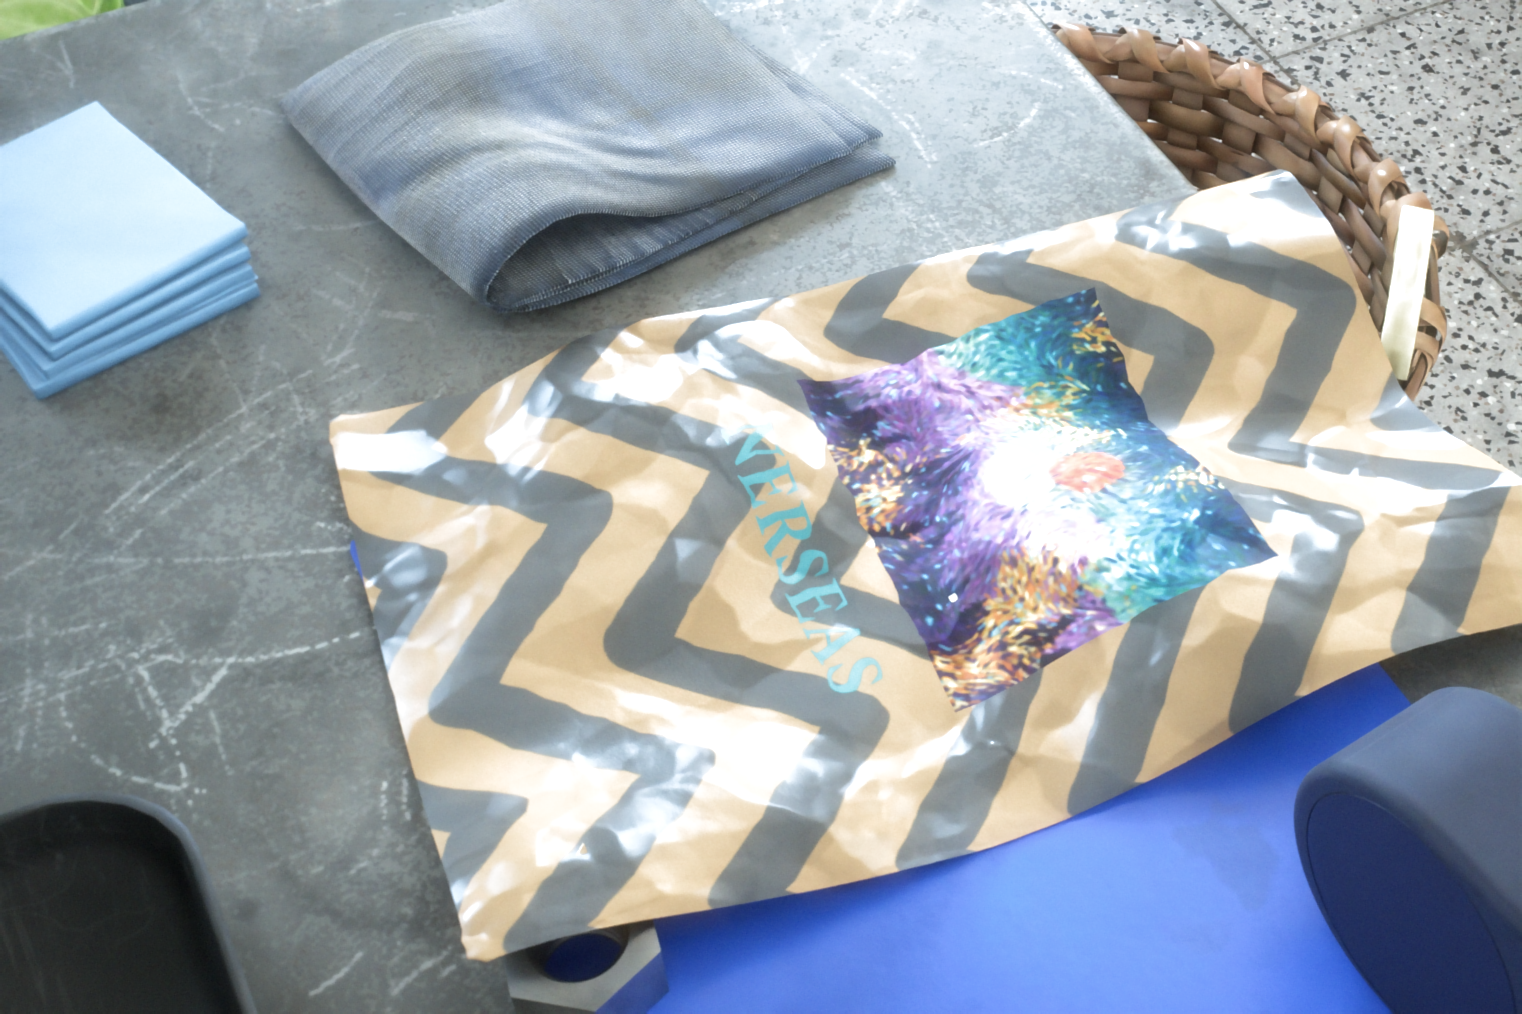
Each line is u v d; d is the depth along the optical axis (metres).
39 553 0.528
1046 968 0.453
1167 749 0.484
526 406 0.556
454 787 0.474
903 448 0.554
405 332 0.584
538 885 0.440
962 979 0.451
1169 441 0.552
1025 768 0.485
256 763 0.486
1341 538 0.509
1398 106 2.043
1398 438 0.555
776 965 0.452
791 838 0.461
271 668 0.505
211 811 0.477
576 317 0.590
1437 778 0.410
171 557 0.528
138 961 0.447
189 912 0.450
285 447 0.554
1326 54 2.098
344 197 0.623
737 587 0.521
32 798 0.478
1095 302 0.581
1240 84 1.547
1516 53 2.105
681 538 0.525
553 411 0.551
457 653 0.502
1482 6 2.159
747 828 0.461
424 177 0.607
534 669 0.497
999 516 0.524
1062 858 0.472
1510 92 2.061
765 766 0.476
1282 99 1.530
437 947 0.455
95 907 0.455
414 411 0.561
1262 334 0.580
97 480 0.545
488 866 0.446
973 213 0.623
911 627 0.513
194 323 0.582
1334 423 0.563
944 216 0.622
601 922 0.435
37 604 0.517
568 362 0.564
